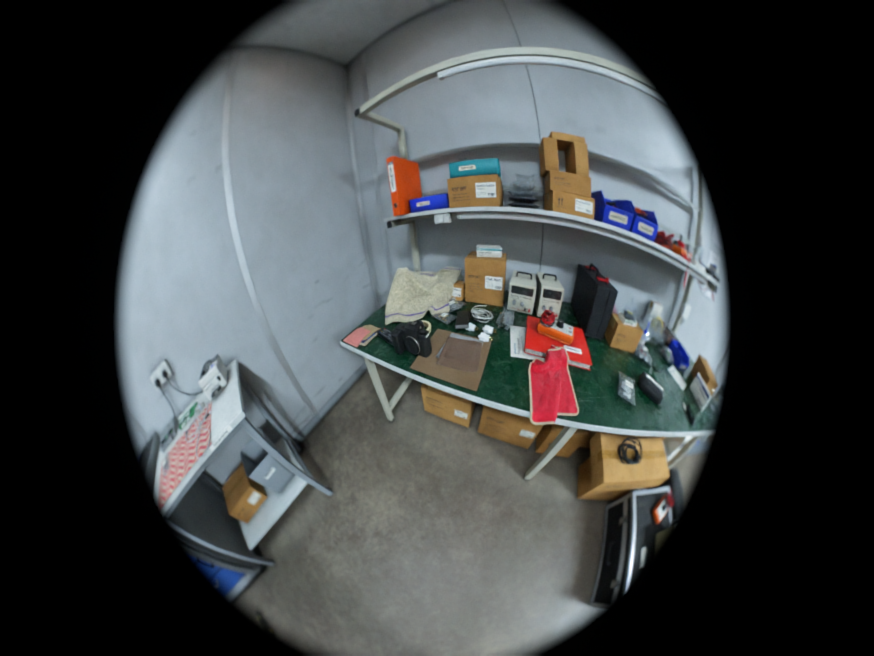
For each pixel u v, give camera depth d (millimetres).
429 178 1036
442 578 412
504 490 772
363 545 574
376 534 641
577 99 281
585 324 611
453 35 328
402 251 1446
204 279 443
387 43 462
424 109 770
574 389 437
